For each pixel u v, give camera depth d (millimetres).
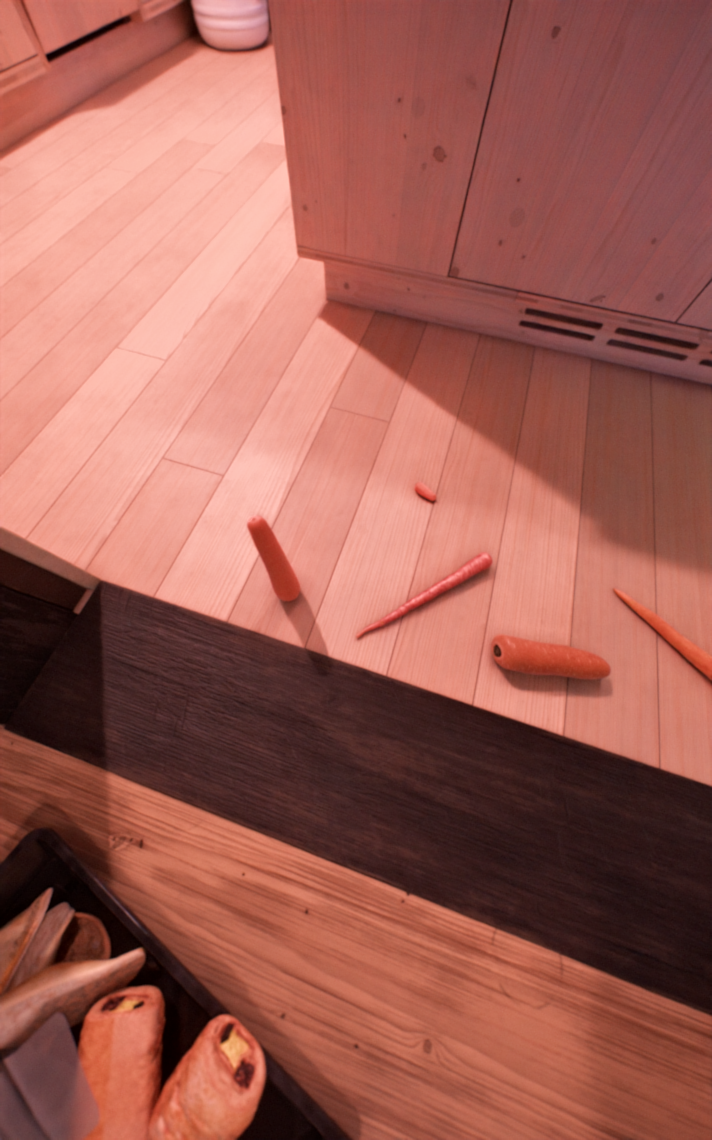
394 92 520
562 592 568
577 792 455
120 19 1386
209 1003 345
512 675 515
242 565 577
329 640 531
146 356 771
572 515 627
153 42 1483
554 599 563
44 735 470
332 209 666
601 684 512
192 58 1516
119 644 519
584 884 417
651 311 652
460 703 495
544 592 568
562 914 406
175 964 356
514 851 429
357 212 659
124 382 738
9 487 629
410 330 822
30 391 723
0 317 814
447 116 524
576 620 550
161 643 521
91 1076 317
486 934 401
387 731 479
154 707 486
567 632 542
